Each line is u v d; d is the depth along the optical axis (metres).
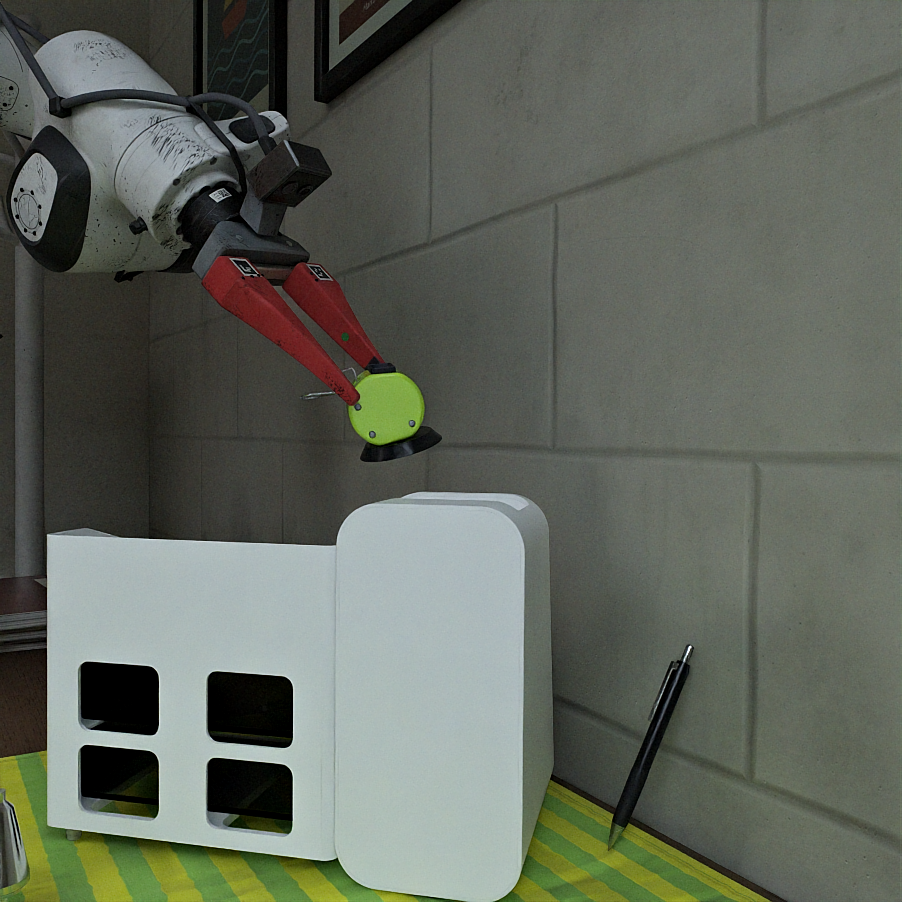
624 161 0.648
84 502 1.880
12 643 1.076
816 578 0.512
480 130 0.811
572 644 0.701
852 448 0.492
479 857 0.502
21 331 1.515
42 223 0.678
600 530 0.672
